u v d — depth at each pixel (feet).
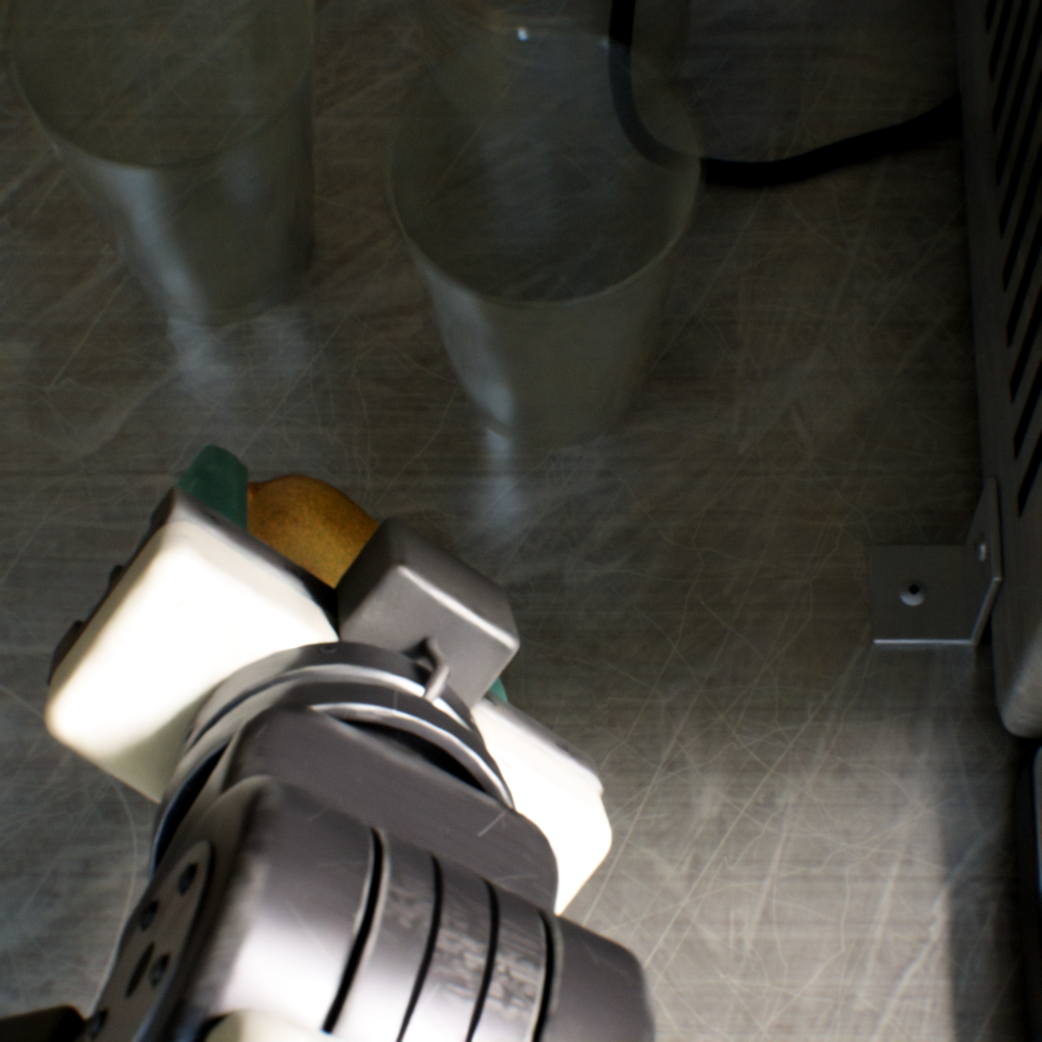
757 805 2.373
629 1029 1.323
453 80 2.670
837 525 2.474
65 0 2.720
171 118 2.663
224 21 2.705
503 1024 1.288
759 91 2.655
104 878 2.365
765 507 2.483
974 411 2.514
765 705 2.409
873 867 2.348
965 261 2.575
